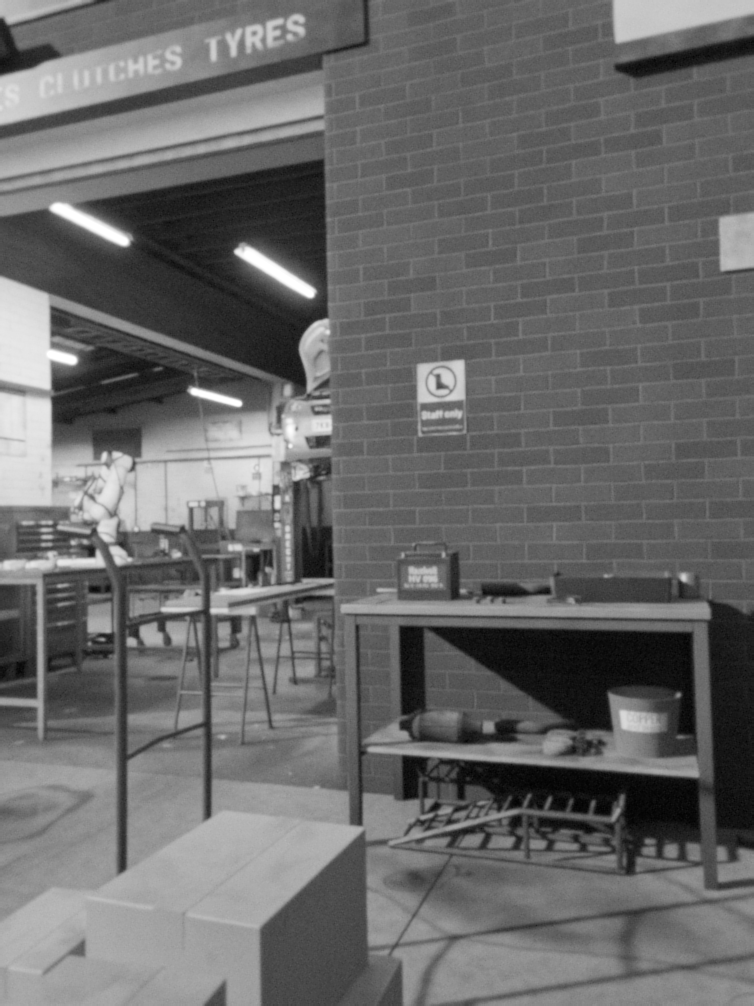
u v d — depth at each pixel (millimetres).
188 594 9928
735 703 3010
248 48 3720
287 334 10810
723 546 3033
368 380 3512
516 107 3323
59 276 7281
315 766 3869
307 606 11519
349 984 1305
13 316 6995
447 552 3047
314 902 1199
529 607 2700
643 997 1962
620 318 3171
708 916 2350
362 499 3510
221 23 3770
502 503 3309
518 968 2096
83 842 3005
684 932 2262
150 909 1115
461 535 3362
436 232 3424
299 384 12390
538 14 3302
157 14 3902
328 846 1309
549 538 3244
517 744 2904
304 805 3336
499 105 3347
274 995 1082
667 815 3080
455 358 3386
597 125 3216
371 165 3527
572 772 3197
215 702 5335
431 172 3437
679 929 2279
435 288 3421
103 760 4060
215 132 4040
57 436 15096
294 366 11762
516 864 2722
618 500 3160
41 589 4491
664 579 2719
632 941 2219
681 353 3095
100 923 1144
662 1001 1945
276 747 4216
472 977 2059
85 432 15556
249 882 1184
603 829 2880
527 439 3280
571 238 3239
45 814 3312
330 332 3575
